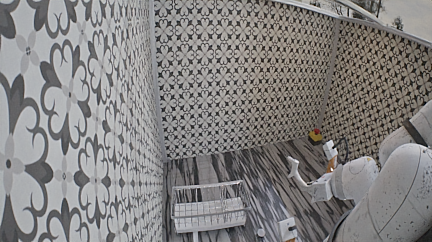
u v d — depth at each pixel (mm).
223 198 579
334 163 375
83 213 128
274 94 904
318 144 1007
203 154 935
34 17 70
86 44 159
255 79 845
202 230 566
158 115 776
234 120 902
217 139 920
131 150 333
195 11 666
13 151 54
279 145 1016
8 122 52
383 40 550
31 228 57
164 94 763
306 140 1054
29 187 64
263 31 763
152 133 616
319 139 992
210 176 814
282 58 837
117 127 261
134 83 392
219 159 914
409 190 71
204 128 877
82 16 144
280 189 744
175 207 623
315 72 921
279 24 767
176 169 841
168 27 664
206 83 793
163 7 630
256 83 854
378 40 580
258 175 821
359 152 751
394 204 82
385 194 94
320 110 1044
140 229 316
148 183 463
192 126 856
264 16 738
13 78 56
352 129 804
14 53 55
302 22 788
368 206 115
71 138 127
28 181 64
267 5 721
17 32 56
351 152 811
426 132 168
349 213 157
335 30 847
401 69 471
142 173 406
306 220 598
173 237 555
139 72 450
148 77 594
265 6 721
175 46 700
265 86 873
